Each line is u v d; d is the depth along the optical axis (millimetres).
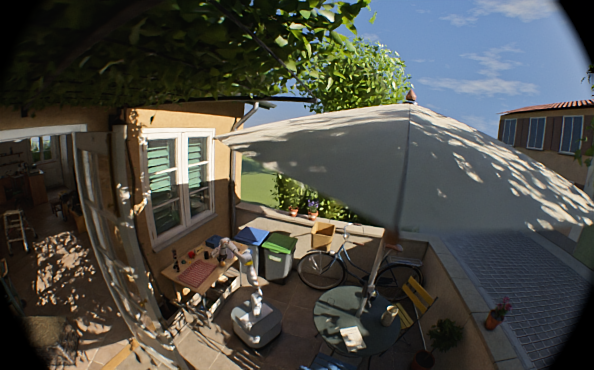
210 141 2340
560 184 328
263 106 2929
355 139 433
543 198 234
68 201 2767
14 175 2553
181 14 201
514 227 153
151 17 219
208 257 2064
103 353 1014
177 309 1663
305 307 2322
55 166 4227
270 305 1985
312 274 3011
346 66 5840
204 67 453
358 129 534
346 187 229
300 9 260
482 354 798
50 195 3648
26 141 2981
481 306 1164
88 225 926
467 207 180
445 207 176
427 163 269
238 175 3136
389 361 1505
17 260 1265
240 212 3125
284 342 1774
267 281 2751
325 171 290
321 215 4031
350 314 1486
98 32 138
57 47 158
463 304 1275
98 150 693
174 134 1756
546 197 241
